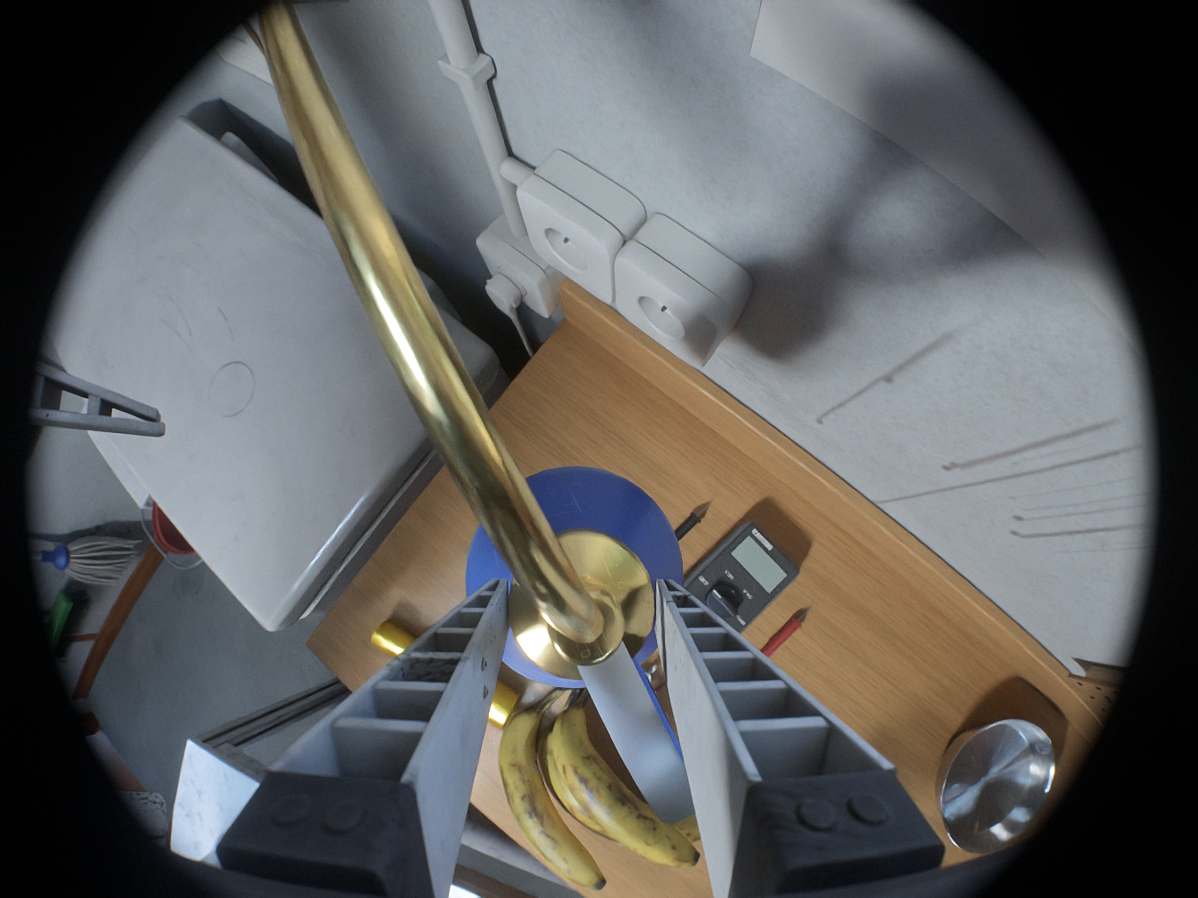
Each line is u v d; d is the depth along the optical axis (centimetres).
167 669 146.6
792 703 7.8
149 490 65.1
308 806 5.0
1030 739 45.8
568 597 8.2
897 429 32.3
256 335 66.8
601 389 56.1
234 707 143.5
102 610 138.9
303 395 65.0
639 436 55.1
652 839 39.8
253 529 63.0
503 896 66.9
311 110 5.4
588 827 46.7
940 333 22.7
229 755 72.4
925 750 48.4
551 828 43.4
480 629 10.1
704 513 53.5
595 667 11.2
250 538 62.8
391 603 54.4
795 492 53.1
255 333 66.9
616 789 41.5
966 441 27.8
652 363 50.0
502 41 25.5
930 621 50.3
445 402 6.0
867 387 30.9
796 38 14.7
